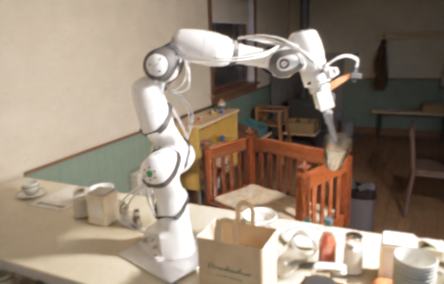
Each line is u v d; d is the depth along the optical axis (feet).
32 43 7.929
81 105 9.218
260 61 4.612
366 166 17.243
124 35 10.379
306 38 4.152
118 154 10.505
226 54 4.300
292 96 23.916
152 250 4.825
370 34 21.411
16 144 7.775
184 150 4.619
